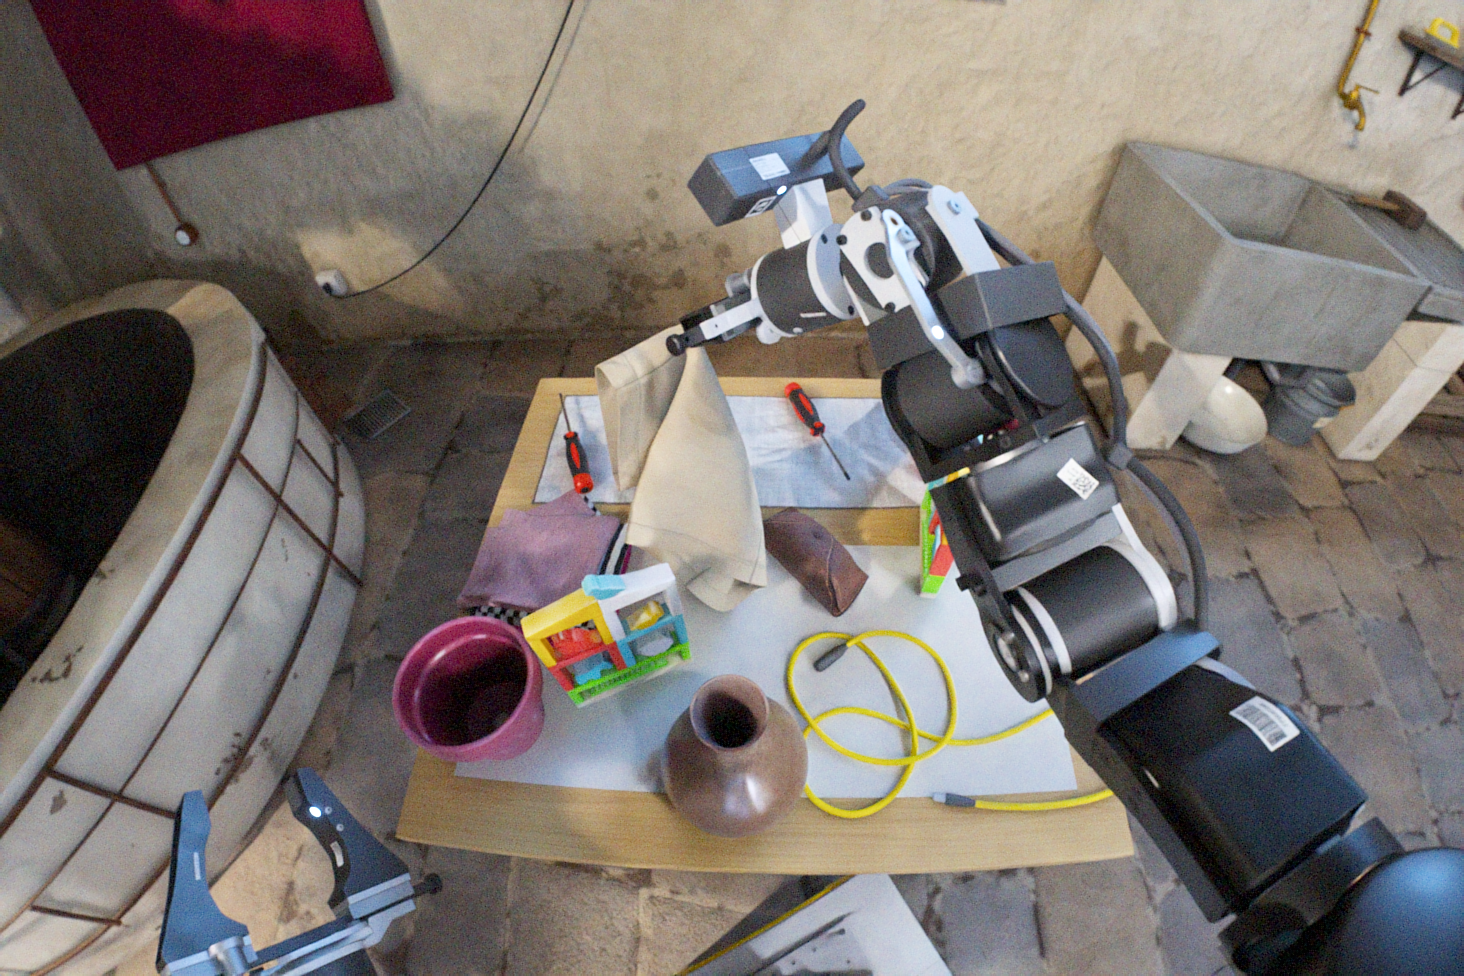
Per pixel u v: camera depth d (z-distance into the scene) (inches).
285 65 53.19
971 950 40.27
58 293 77.25
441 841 21.70
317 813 11.25
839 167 11.41
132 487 65.64
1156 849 43.49
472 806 22.61
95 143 58.13
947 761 23.37
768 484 32.64
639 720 24.86
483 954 40.71
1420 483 67.06
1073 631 10.28
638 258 77.92
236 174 65.38
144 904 36.70
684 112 62.39
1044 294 10.46
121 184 63.79
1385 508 64.56
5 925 25.37
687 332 13.44
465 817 22.32
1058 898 42.03
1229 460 70.38
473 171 67.82
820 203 12.92
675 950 41.24
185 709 38.58
